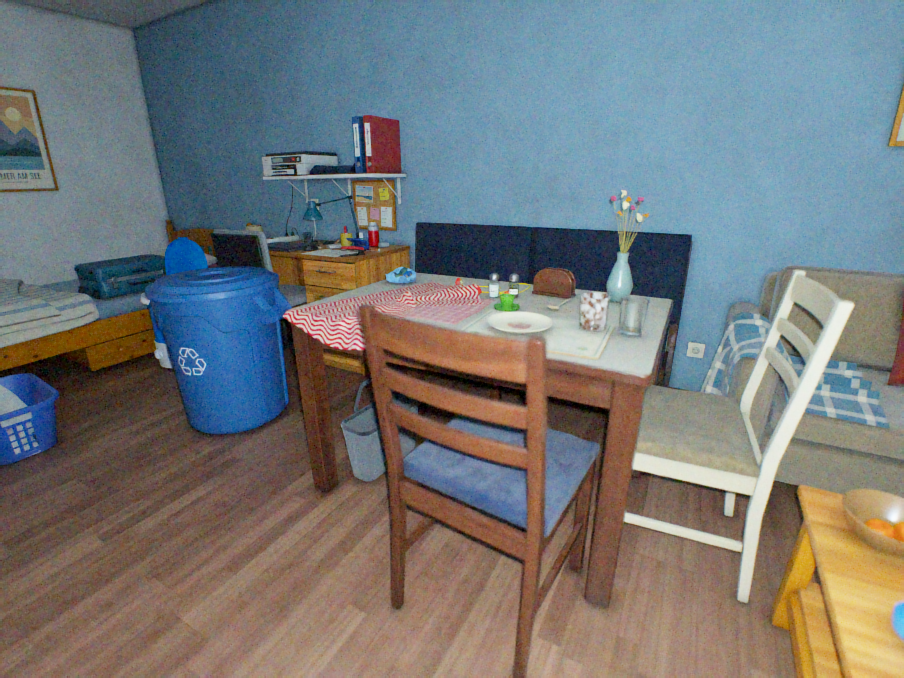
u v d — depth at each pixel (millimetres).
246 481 1789
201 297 1841
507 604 1256
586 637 1157
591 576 1224
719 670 1064
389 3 2545
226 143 3543
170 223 4204
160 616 1213
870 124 1731
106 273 2852
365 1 2611
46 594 1269
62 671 1058
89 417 2281
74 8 3183
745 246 2077
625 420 1038
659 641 1141
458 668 1085
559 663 1094
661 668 1075
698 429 1272
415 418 961
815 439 1441
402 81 2656
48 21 3182
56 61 3272
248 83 3242
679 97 2022
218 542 1478
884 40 1634
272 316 2034
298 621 1207
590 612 1227
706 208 2107
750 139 1942
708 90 1961
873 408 1417
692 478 1194
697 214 2133
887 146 1726
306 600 1270
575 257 2357
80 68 3414
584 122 2250
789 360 1701
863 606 768
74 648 1116
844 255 1903
